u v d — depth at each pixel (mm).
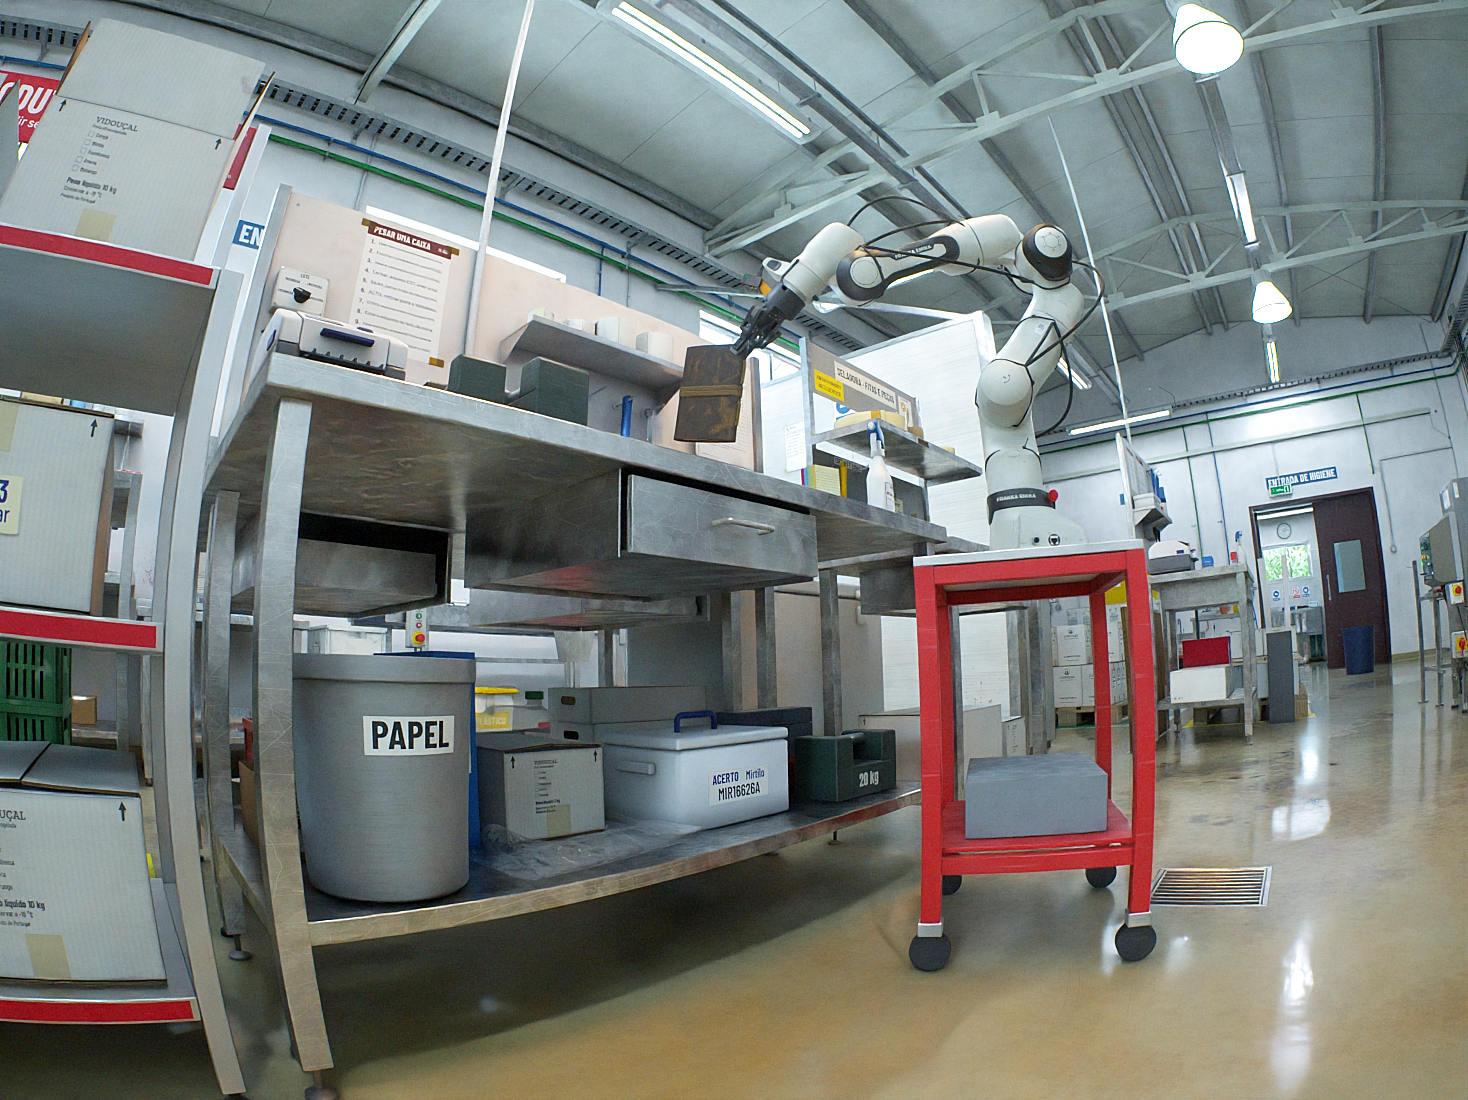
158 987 502
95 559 571
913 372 3974
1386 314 6852
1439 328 6238
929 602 1146
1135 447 9612
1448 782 1346
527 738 1300
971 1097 644
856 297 1331
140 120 574
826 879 1664
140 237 594
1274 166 5015
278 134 3421
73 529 536
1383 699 3471
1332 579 7527
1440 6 1897
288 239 1186
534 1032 850
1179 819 1796
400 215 4081
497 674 4291
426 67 4009
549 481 1112
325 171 3678
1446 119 3193
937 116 5165
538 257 4892
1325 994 627
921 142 5469
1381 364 6810
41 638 472
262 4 3026
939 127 4660
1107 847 1002
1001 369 1263
